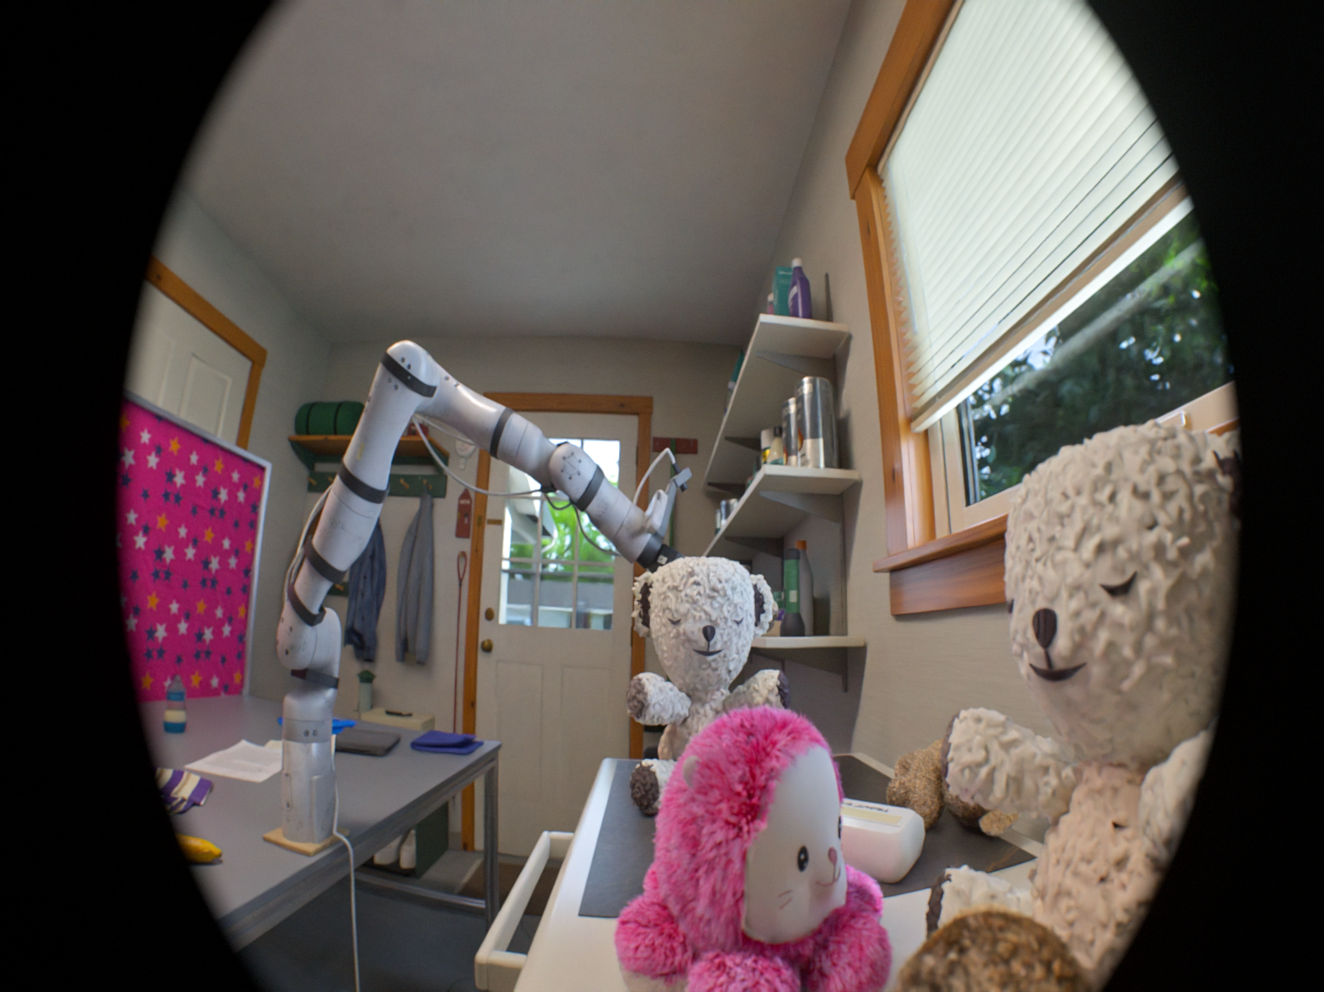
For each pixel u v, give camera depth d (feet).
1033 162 1.797
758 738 0.978
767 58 4.282
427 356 2.382
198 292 5.317
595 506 2.652
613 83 4.598
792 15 3.840
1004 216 2.047
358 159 5.086
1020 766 0.845
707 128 5.128
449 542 8.542
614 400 9.148
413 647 7.722
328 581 2.230
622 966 0.900
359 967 4.124
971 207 2.305
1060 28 1.486
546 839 1.725
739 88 4.628
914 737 2.814
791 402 4.382
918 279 3.051
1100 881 0.608
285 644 2.158
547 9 3.806
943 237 2.657
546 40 4.098
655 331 9.216
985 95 2.087
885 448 3.311
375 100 4.396
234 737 3.388
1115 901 0.571
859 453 3.905
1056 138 1.648
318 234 6.153
